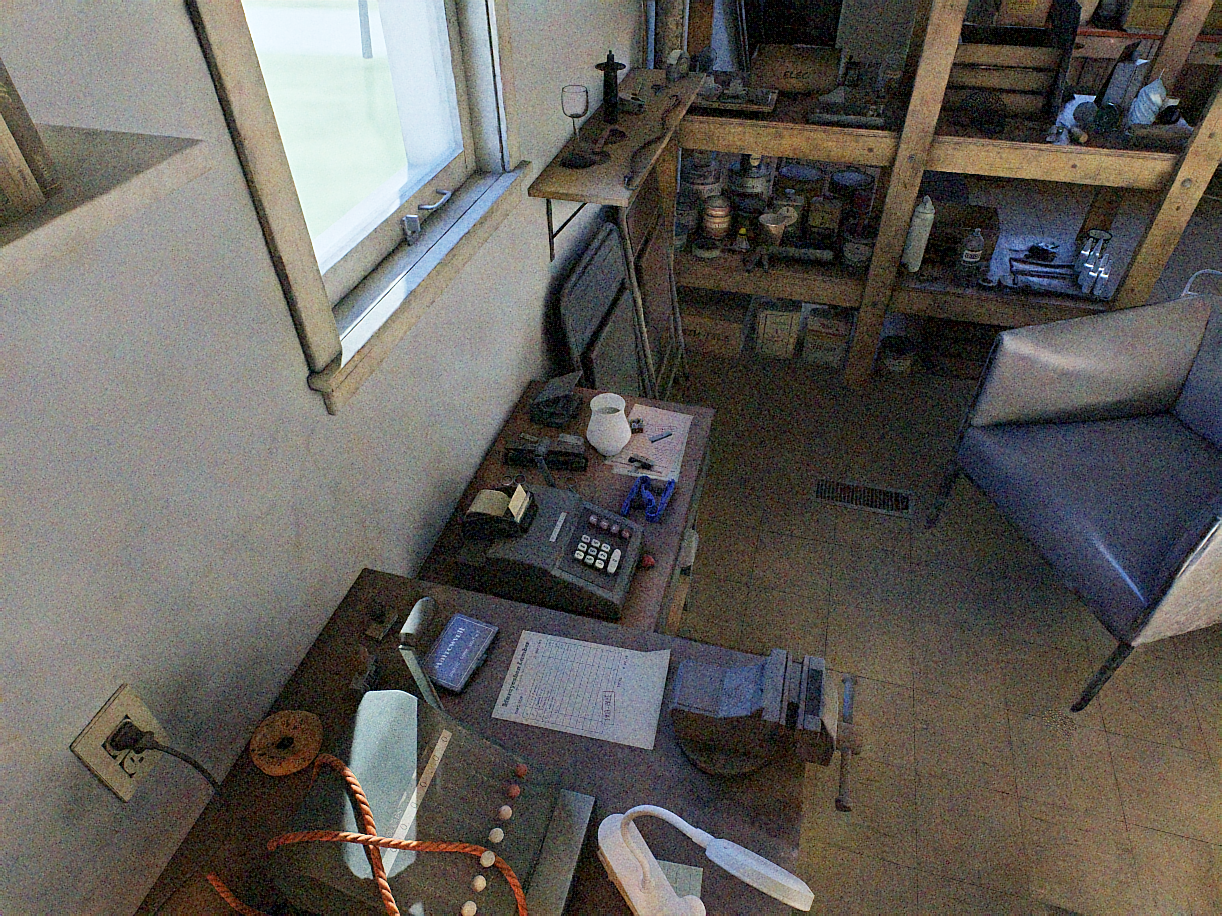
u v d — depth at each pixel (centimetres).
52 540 66.2
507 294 159.1
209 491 83.9
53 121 60.0
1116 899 161.2
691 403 289.2
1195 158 216.7
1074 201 419.6
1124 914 159.1
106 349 68.2
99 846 77.4
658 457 161.9
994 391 200.7
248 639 95.1
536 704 101.7
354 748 79.8
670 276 269.0
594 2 180.6
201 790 91.3
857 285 272.6
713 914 82.8
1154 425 202.0
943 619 214.7
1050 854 168.0
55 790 71.0
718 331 304.1
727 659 106.6
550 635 109.8
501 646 108.6
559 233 185.0
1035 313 261.8
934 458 264.7
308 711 101.3
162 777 84.5
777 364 307.5
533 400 177.2
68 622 69.2
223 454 85.0
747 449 269.2
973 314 267.9
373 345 105.0
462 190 140.0
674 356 288.1
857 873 165.5
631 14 212.9
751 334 324.1
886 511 245.7
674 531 146.2
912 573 227.0
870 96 256.1
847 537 237.9
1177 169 220.8
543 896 81.0
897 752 185.8
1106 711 193.3
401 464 126.4
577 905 83.6
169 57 69.3
